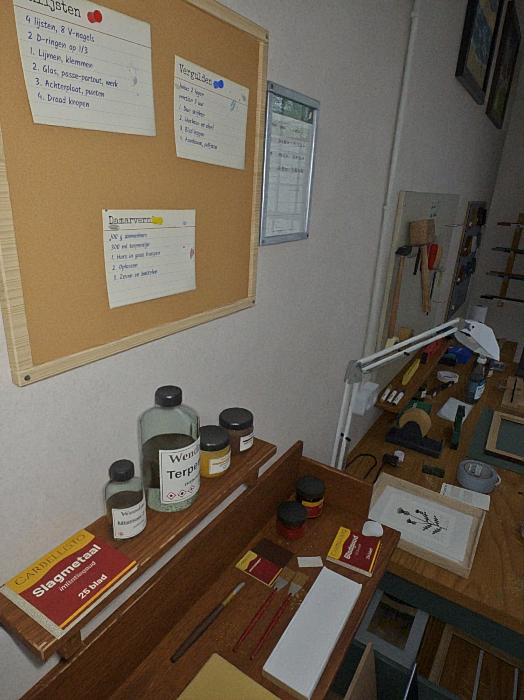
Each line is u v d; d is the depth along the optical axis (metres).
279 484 1.030
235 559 0.920
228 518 0.852
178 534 0.558
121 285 0.503
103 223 0.465
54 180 0.410
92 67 0.414
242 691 0.659
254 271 0.727
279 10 0.646
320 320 1.048
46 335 0.440
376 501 1.293
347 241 1.077
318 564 0.919
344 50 0.841
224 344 0.728
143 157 0.490
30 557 0.496
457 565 1.059
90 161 0.437
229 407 0.788
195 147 0.549
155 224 0.527
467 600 1.015
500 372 2.314
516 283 3.388
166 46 0.481
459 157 1.966
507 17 2.106
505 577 1.066
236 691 0.658
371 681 1.093
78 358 0.472
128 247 0.501
